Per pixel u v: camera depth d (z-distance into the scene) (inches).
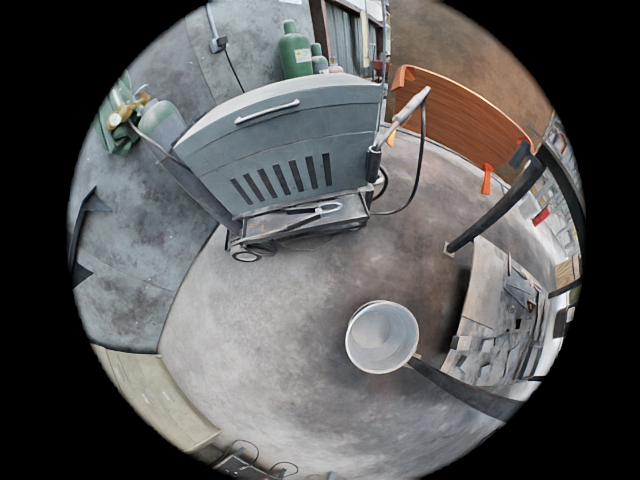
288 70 26.67
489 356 11.75
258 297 32.07
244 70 21.37
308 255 35.75
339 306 29.93
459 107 23.30
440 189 41.26
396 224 37.13
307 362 24.88
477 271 19.95
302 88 9.54
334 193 22.10
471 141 31.72
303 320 29.19
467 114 23.41
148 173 16.23
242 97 13.29
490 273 19.07
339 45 43.43
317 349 26.11
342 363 24.27
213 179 15.10
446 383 9.62
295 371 23.95
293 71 26.91
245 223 21.49
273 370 24.06
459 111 24.64
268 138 12.88
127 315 13.10
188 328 28.11
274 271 34.68
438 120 33.89
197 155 11.57
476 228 21.24
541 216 22.39
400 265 32.39
